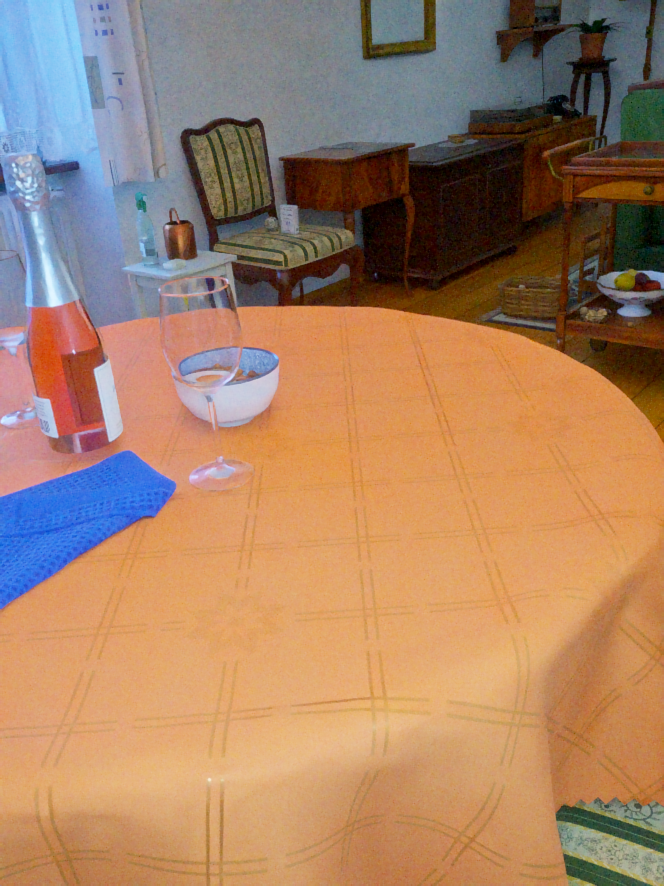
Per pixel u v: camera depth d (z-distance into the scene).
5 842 0.518
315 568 0.707
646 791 0.768
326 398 1.044
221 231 3.626
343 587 0.679
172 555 0.742
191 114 3.362
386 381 1.082
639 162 2.515
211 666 0.604
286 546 0.741
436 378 1.078
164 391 1.106
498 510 0.771
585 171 2.608
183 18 3.233
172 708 0.568
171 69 3.241
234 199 3.491
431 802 0.587
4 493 0.874
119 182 2.995
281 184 3.849
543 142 4.786
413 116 4.518
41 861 0.535
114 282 3.370
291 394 1.065
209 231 3.450
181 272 2.821
